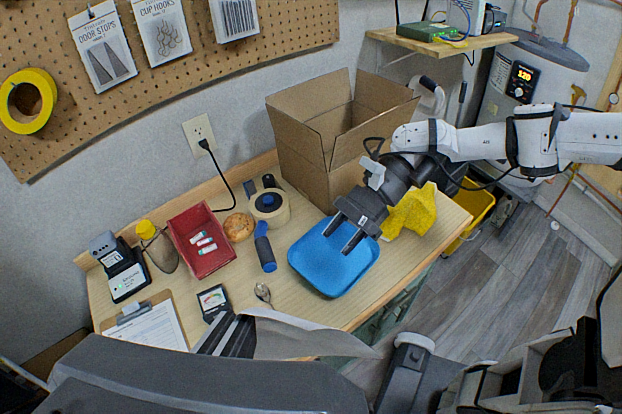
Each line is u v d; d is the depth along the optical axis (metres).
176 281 0.633
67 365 0.061
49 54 0.334
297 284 0.612
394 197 0.533
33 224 0.493
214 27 0.505
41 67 0.336
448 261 1.594
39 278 0.563
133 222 0.695
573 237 1.562
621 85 0.871
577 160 0.341
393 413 0.926
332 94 0.794
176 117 0.620
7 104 0.289
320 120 0.816
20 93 0.329
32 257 0.524
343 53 0.798
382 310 0.868
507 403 0.404
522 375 0.415
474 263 1.560
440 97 0.807
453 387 0.769
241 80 0.667
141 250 0.689
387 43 0.872
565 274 1.386
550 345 0.412
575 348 0.298
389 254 0.645
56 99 0.376
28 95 0.344
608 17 0.743
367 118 0.844
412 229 0.670
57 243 0.565
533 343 0.437
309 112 0.774
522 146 0.405
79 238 0.607
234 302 0.591
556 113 0.343
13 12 0.235
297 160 0.706
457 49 0.663
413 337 1.139
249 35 0.580
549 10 1.047
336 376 0.079
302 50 0.713
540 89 1.014
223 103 0.677
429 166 0.515
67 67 0.374
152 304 0.587
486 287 1.441
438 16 0.926
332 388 0.072
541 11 1.096
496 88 1.251
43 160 0.432
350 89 0.827
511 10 1.234
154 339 0.527
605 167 1.180
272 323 0.209
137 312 0.562
